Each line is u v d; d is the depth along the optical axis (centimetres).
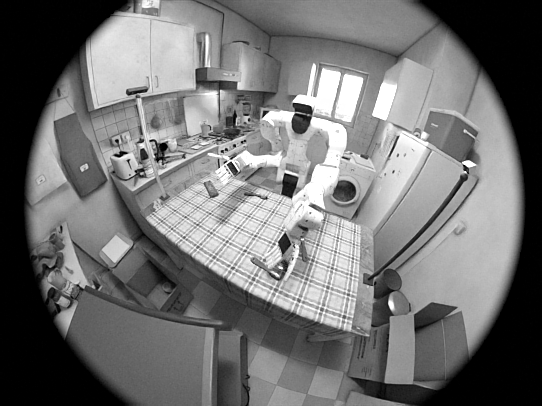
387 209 106.4
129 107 89.9
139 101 51.2
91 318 13.9
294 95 274.8
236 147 190.1
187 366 15.1
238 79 151.2
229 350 41.8
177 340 18.1
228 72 131.8
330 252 76.7
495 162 40.1
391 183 111.2
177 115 144.4
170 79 92.0
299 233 52.3
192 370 14.8
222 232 78.6
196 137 178.6
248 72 177.9
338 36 160.9
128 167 86.6
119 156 84.9
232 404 25.8
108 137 83.3
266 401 57.4
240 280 60.2
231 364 37.8
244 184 115.2
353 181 178.5
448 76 58.3
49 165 38.9
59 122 37.1
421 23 51.8
